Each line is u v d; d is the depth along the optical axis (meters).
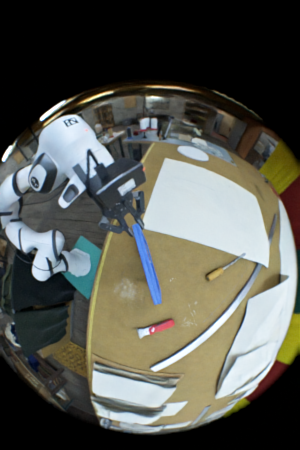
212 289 0.466
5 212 0.114
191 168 0.643
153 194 0.575
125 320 0.442
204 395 0.264
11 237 0.191
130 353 0.402
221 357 0.371
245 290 0.440
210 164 0.678
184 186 0.593
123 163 0.102
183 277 0.481
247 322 0.384
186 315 0.444
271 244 0.516
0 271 0.258
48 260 0.336
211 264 0.492
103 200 0.106
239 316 0.426
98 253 0.706
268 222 0.560
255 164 2.337
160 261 0.497
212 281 0.474
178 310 0.450
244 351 0.304
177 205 0.558
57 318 0.756
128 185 0.113
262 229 0.539
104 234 1.404
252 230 0.535
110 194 0.106
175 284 0.475
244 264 0.488
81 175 0.117
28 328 0.337
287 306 0.379
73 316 1.167
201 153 0.709
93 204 1.520
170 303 0.458
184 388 0.319
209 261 0.495
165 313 0.449
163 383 0.308
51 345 0.594
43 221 1.505
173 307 0.454
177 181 0.602
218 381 0.305
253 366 0.209
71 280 0.666
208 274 0.482
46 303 0.606
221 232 0.526
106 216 0.219
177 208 0.553
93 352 0.394
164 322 0.422
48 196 1.669
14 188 0.084
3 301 0.208
